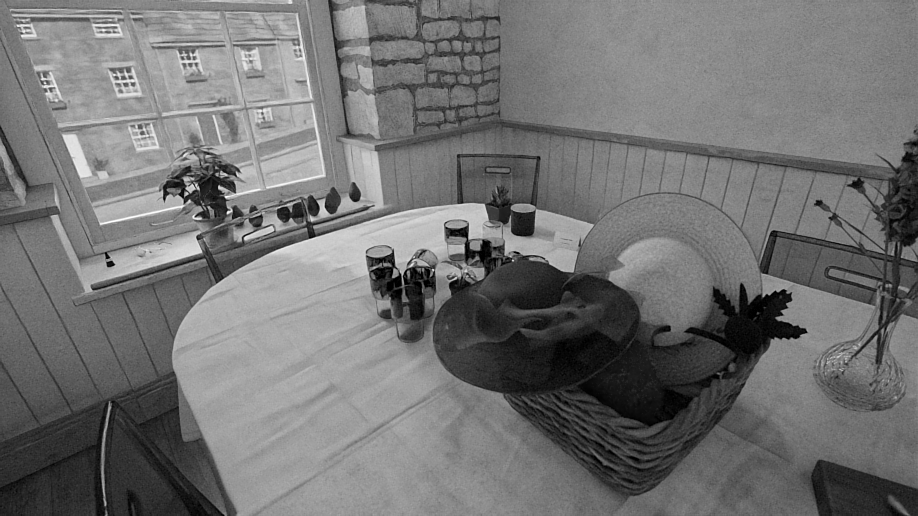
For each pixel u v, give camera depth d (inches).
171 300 69.07
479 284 36.52
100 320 63.55
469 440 29.69
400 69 85.81
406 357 37.89
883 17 55.01
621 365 24.96
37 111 63.50
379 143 85.04
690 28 71.38
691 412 23.19
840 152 62.26
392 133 89.25
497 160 109.22
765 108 67.24
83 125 67.41
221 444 29.95
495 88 104.41
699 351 31.79
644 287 29.71
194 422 39.74
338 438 30.18
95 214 71.90
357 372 36.34
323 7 84.65
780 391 32.82
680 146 75.59
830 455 27.68
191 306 71.61
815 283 68.05
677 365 32.45
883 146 58.74
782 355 36.51
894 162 58.43
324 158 95.09
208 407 33.16
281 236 77.35
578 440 26.90
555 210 102.16
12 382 59.00
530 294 26.83
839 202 62.80
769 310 27.37
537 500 25.63
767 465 27.20
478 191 108.08
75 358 62.88
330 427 31.09
